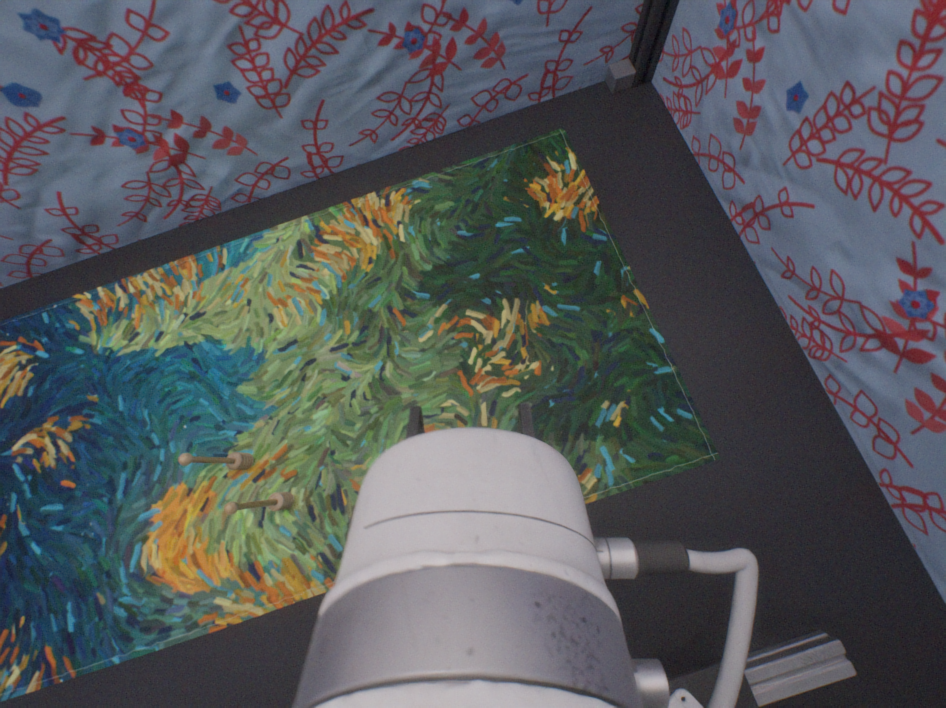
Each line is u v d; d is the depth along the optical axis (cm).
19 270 63.0
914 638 43.4
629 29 57.4
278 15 43.3
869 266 40.0
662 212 57.8
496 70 56.9
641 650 45.4
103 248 64.1
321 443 54.2
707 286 54.6
